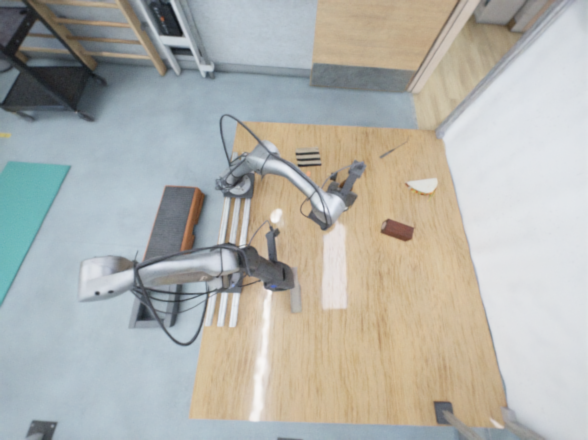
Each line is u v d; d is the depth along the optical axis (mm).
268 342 758
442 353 760
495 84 811
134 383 1412
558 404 588
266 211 929
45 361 1441
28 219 1764
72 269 1648
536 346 643
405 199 966
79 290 348
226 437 1330
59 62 2405
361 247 885
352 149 1053
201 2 1842
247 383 715
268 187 969
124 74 2368
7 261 1646
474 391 724
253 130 1077
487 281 813
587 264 540
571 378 559
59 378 1411
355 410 698
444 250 890
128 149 2034
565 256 584
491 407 710
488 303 802
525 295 676
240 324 775
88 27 2092
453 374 739
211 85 2345
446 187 993
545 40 653
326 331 775
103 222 1782
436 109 2310
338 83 2320
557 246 600
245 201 921
